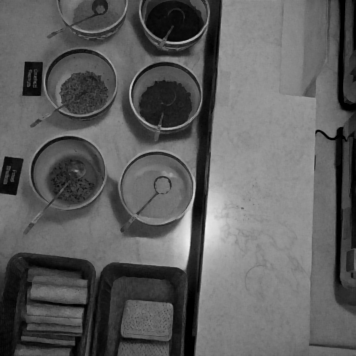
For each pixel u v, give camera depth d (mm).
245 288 1114
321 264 1338
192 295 1302
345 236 1259
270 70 1231
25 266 1293
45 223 1320
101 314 1235
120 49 1438
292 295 1117
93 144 1269
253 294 1112
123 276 1298
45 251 1304
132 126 1391
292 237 1145
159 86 1383
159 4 1439
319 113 1431
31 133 1370
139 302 1265
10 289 1244
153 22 1426
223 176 1167
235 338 1090
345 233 1261
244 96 1213
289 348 1092
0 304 1215
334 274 1334
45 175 1320
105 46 1438
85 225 1325
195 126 1401
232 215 1148
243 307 1105
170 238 1330
